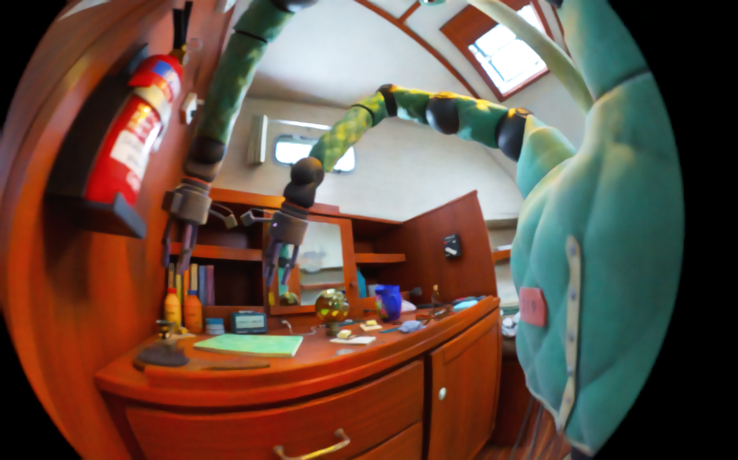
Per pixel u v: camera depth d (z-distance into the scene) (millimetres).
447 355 396
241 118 986
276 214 430
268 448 167
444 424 333
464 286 816
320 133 1122
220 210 785
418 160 1301
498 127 327
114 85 107
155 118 165
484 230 768
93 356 101
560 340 95
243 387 200
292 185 449
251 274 943
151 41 163
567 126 853
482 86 952
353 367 286
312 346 440
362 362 296
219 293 835
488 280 721
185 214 320
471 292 781
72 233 106
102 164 105
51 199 59
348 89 1053
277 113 1056
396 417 277
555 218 121
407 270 1120
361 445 226
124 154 127
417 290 1021
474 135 373
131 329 249
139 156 149
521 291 185
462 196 872
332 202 1090
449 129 420
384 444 245
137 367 161
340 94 1086
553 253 117
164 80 164
